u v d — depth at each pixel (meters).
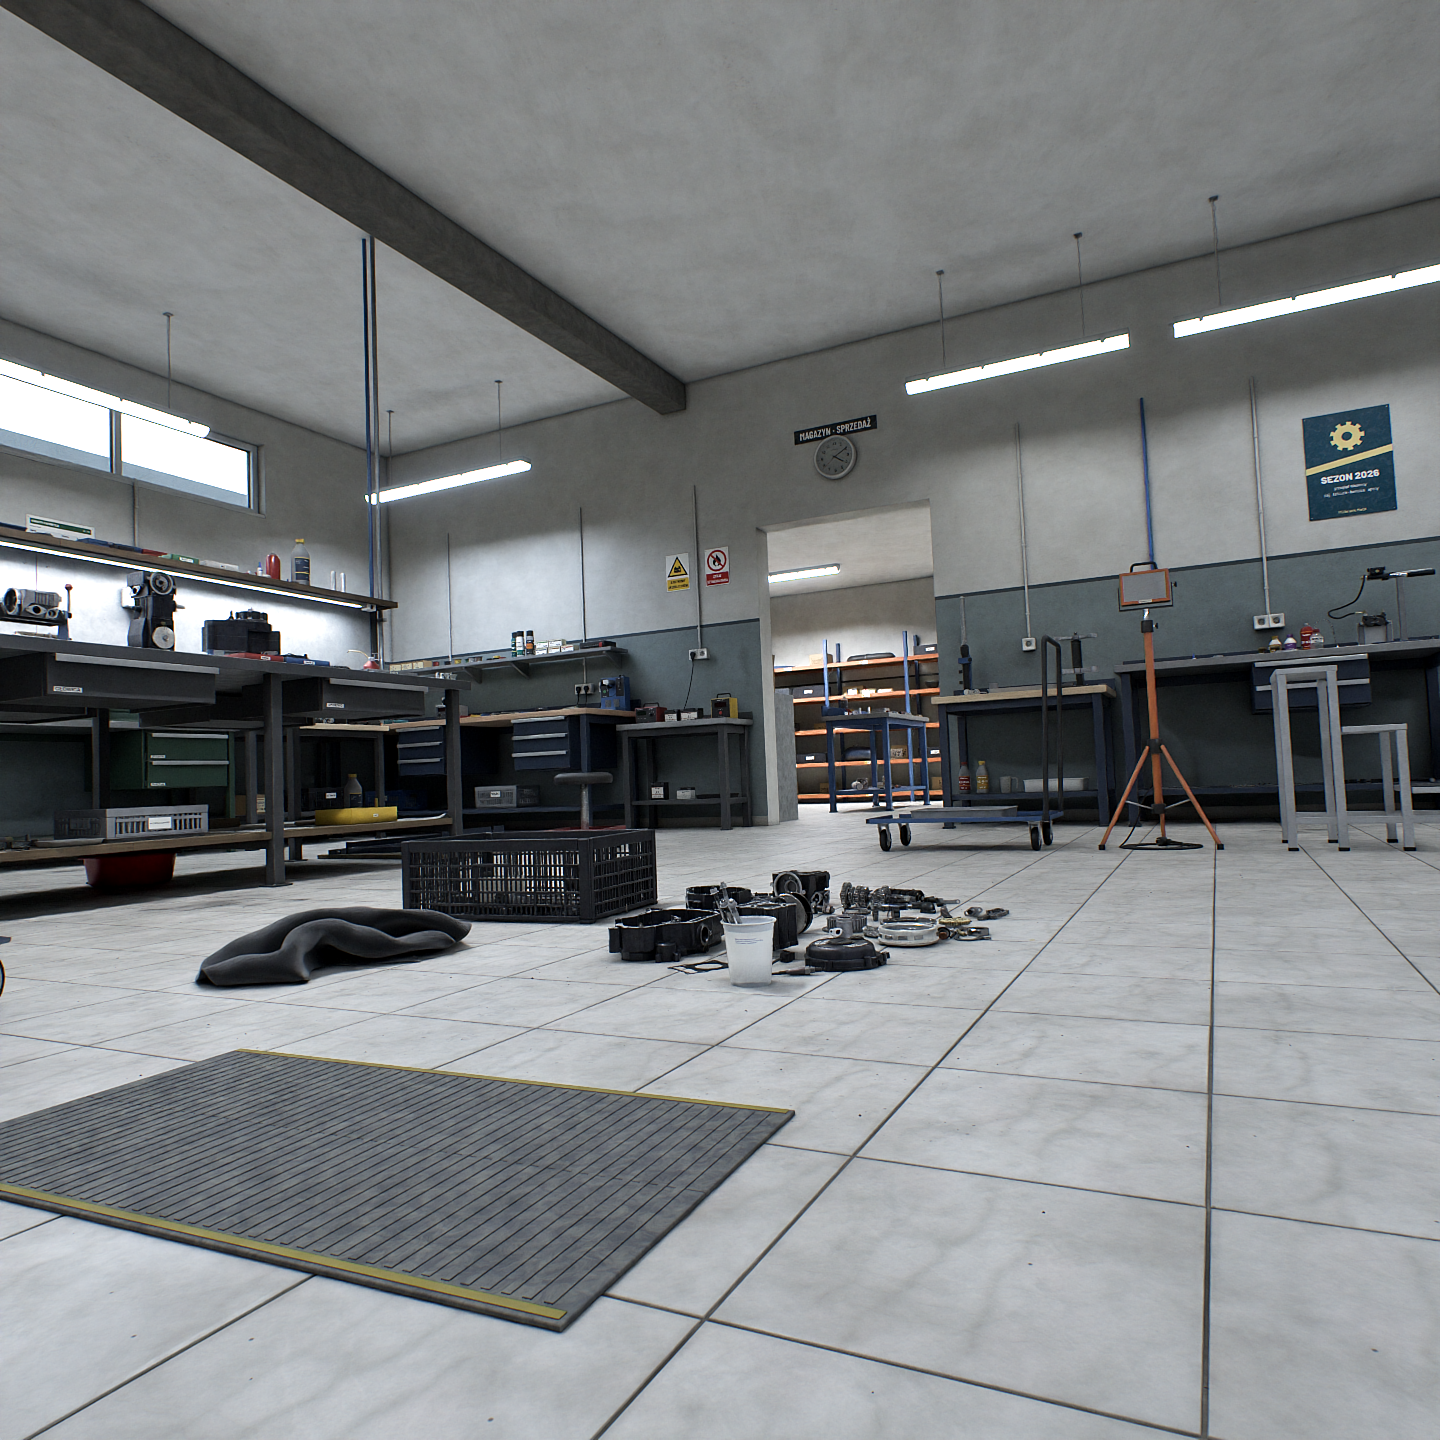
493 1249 0.756
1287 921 2.131
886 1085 1.128
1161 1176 0.851
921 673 11.945
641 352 6.971
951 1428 0.537
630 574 7.733
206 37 3.927
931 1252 0.733
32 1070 1.341
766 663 7.279
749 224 5.412
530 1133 1.005
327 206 4.754
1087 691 5.589
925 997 1.557
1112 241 5.742
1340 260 5.622
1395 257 5.503
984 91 4.424
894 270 5.973
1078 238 5.694
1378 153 5.001
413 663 8.476
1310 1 3.973
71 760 6.331
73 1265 0.768
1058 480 6.289
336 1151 0.977
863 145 4.771
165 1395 0.595
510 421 8.185
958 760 6.525
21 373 5.320
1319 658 5.036
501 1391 0.586
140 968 2.127
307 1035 1.474
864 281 6.092
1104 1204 0.801
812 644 12.599
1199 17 4.035
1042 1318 0.640
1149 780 5.996
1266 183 5.224
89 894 3.919
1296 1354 0.590
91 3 3.563
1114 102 4.534
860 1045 1.298
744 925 1.675
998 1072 1.160
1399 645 4.886
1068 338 6.287
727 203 5.206
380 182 4.800
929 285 6.175
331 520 8.342
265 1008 1.674
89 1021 1.629
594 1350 0.624
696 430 7.502
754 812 7.188
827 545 10.073
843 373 6.974
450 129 4.533
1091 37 4.122
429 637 8.661
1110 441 6.154
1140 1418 0.539
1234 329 5.858
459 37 3.981
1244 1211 0.780
